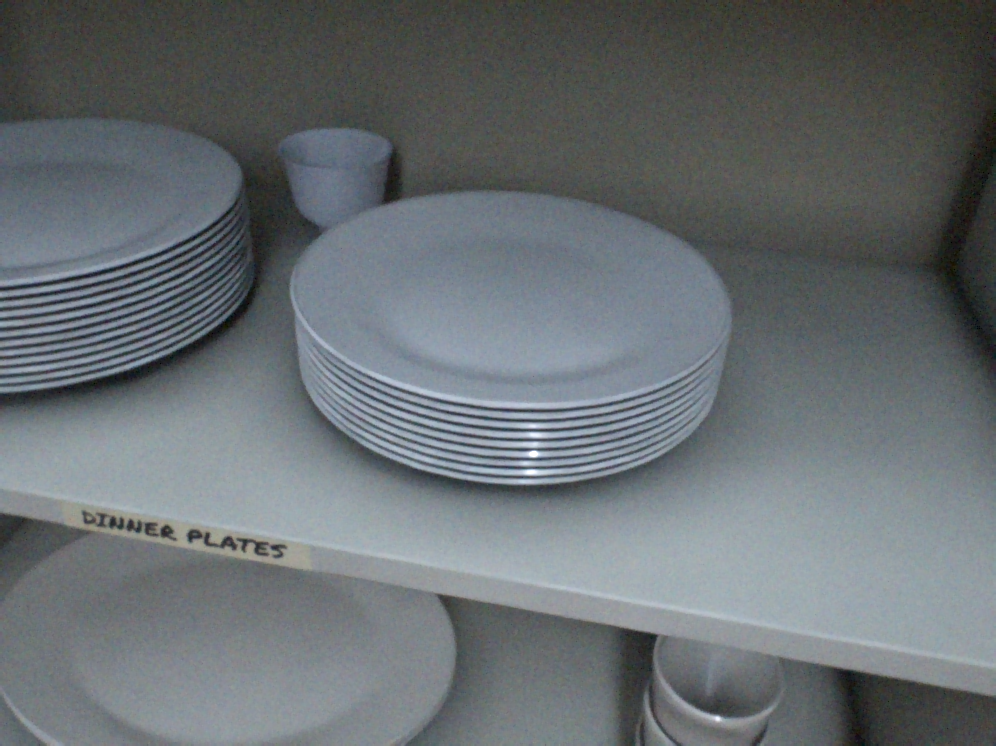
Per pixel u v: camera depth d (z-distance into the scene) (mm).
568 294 532
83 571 823
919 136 666
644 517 451
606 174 729
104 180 595
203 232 521
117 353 496
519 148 731
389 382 424
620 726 748
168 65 751
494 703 760
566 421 423
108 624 789
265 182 793
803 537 444
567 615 419
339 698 738
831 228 717
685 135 699
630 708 762
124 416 498
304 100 744
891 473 489
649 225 586
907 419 531
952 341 608
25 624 767
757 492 470
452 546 428
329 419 475
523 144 729
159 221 546
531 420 425
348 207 667
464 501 454
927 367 580
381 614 807
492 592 420
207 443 482
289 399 518
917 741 629
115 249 505
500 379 448
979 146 662
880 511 463
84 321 477
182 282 519
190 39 735
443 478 468
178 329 519
